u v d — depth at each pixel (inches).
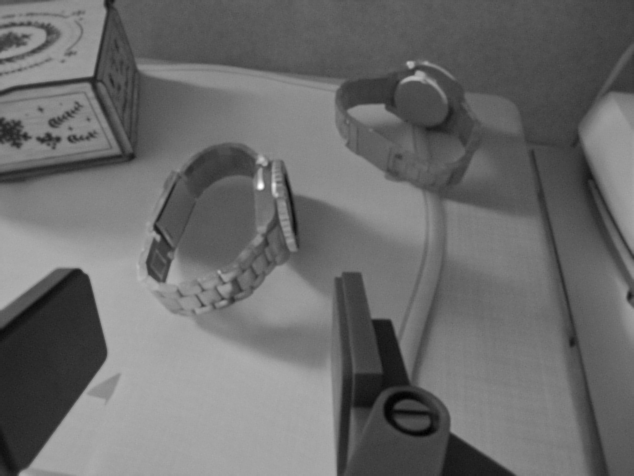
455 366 6.57
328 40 14.20
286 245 7.19
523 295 7.44
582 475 5.57
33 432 3.30
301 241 8.16
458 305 7.30
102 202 8.93
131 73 11.74
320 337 6.83
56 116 8.43
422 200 8.98
